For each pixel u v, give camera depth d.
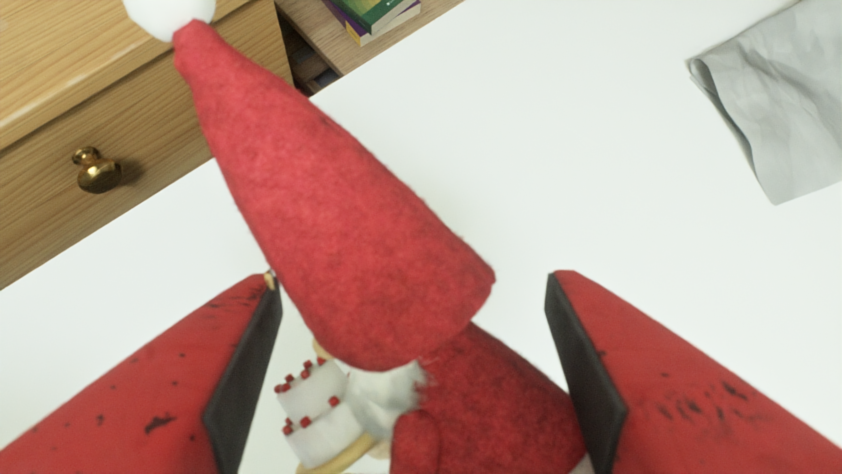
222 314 0.095
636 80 0.448
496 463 0.089
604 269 0.394
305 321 0.097
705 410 0.071
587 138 0.428
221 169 0.095
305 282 0.092
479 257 0.099
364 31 0.790
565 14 0.466
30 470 0.063
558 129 0.429
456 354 0.095
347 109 0.423
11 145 0.385
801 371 0.379
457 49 0.447
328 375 0.111
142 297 0.367
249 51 0.482
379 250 0.089
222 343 0.087
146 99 0.441
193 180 0.396
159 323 0.362
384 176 0.096
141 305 0.365
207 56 0.093
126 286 0.369
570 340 0.094
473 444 0.090
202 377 0.079
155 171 0.519
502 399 0.093
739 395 0.074
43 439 0.067
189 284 0.372
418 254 0.090
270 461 0.340
